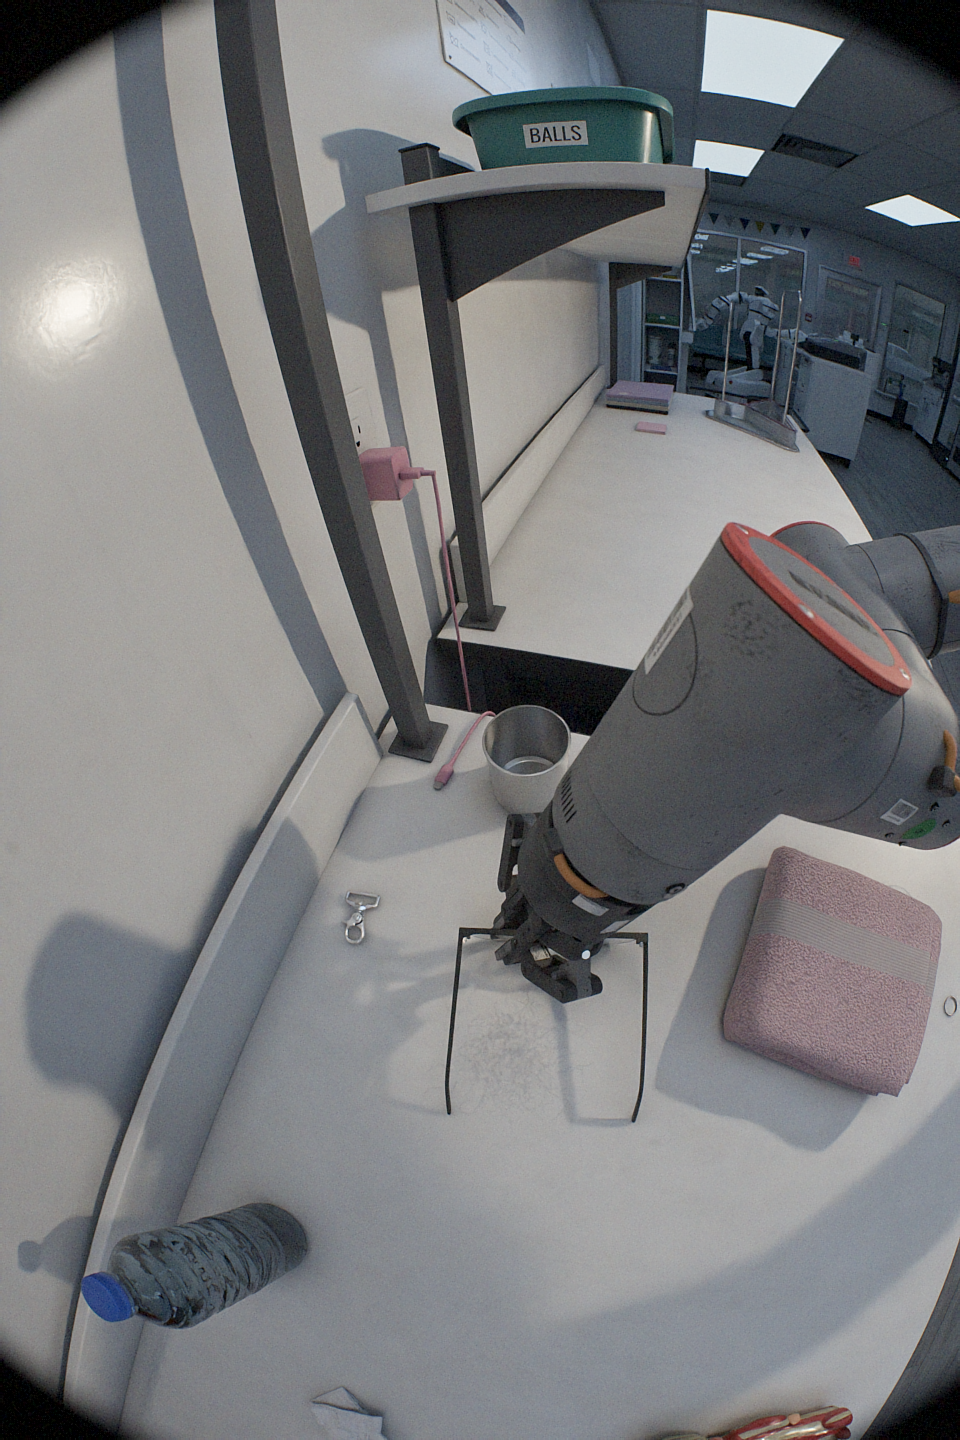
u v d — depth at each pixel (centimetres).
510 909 30.2
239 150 9.1
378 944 37.2
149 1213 17.4
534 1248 20.8
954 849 34.8
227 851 32.3
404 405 41.2
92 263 9.5
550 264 68.3
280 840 34.7
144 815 24.3
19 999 14.5
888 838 16.5
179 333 16.8
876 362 221.8
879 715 11.2
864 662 9.9
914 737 13.0
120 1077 20.8
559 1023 32.2
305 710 39.3
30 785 16.3
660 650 15.1
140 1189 17.5
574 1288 18.1
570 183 18.8
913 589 18.6
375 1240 21.3
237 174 10.4
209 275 16.2
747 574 11.5
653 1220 21.2
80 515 16.2
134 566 20.5
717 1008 31.2
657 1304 16.1
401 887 40.3
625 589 62.9
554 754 44.9
